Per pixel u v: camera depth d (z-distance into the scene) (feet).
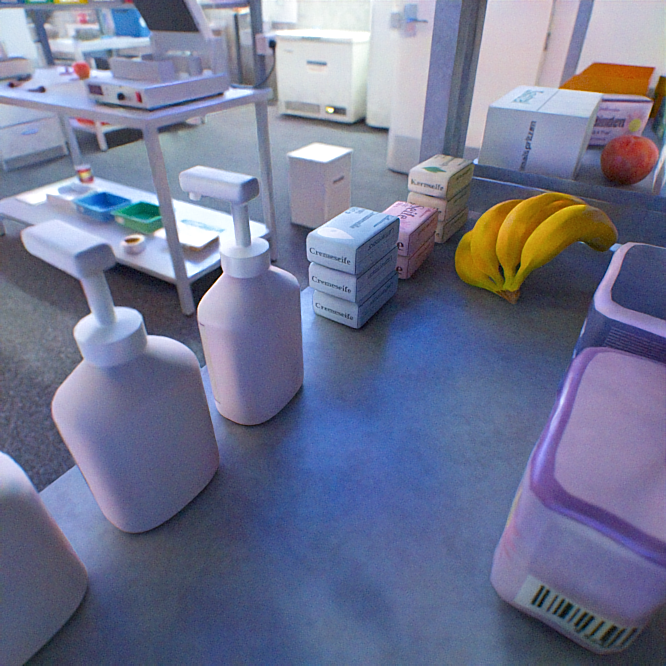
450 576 0.853
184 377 0.833
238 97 6.448
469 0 1.824
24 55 7.994
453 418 1.170
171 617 0.795
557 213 1.502
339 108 17.009
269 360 1.056
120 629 0.778
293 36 16.525
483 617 0.796
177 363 0.831
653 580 0.600
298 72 17.157
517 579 0.758
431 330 1.470
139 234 8.045
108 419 0.740
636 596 0.626
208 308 0.986
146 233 8.077
